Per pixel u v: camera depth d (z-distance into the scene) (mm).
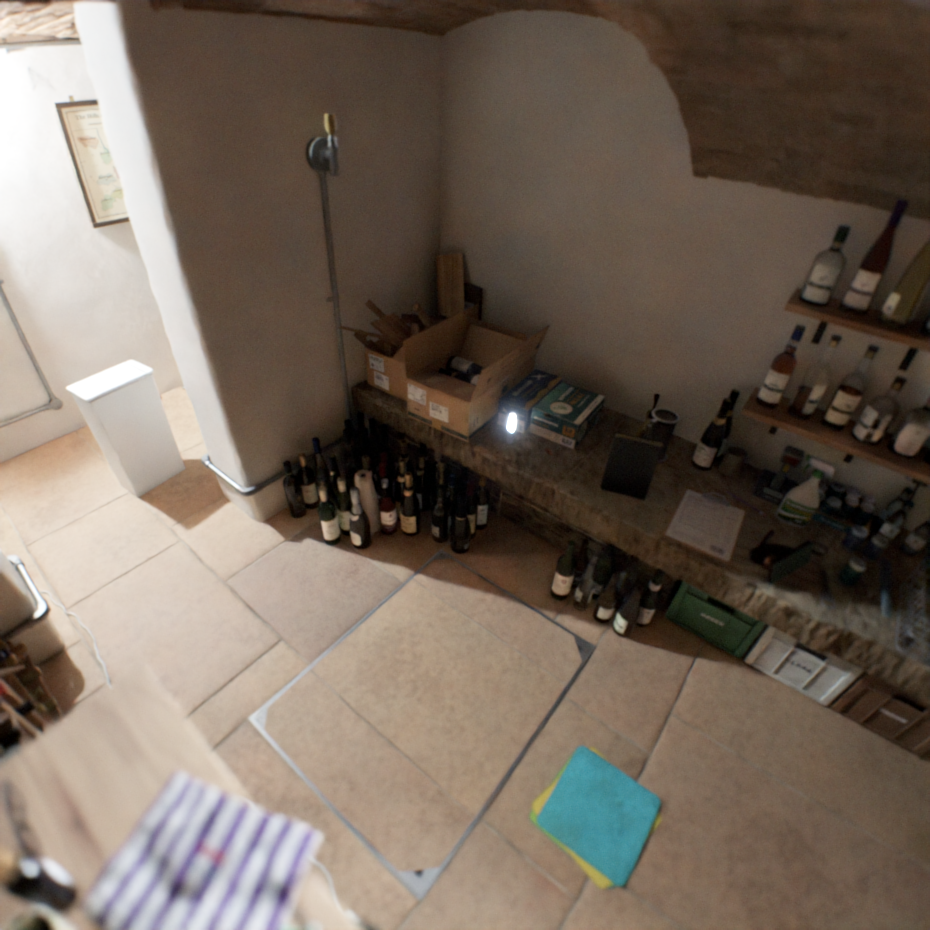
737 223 1590
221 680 1634
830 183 1339
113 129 1375
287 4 1332
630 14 1001
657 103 1563
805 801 1386
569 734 1545
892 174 1199
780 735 1547
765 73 1061
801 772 1453
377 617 1864
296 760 1448
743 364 1798
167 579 1952
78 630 1746
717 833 1324
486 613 1898
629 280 1916
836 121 1118
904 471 1439
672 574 1648
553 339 2267
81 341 2582
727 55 1047
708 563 1548
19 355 2367
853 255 1433
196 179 1429
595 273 1988
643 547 1673
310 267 1884
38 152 2083
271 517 2257
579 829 1327
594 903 1194
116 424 2098
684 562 1595
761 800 1392
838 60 929
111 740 681
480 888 1216
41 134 2062
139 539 2112
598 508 1730
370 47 1674
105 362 2726
